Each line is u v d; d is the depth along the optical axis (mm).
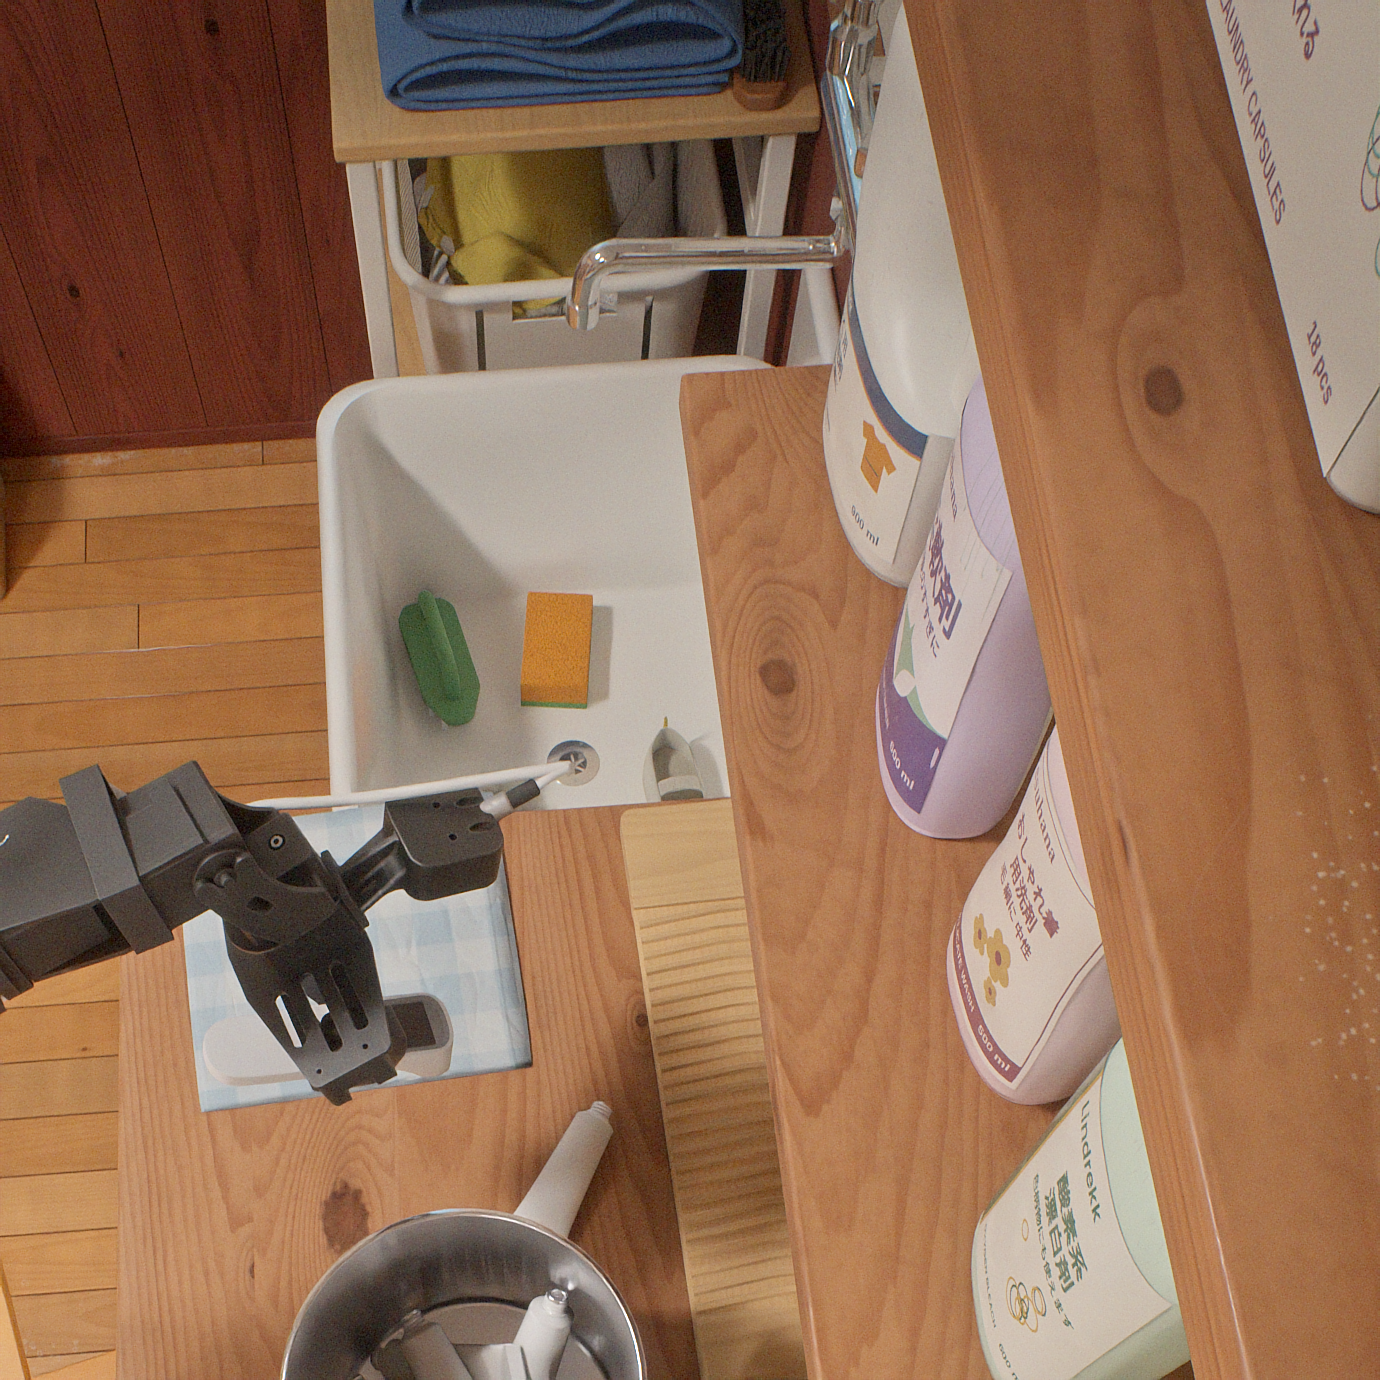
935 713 604
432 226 1656
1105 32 329
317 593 2194
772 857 666
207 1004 1051
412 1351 897
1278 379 299
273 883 678
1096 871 282
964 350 604
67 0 1700
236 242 1984
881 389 634
